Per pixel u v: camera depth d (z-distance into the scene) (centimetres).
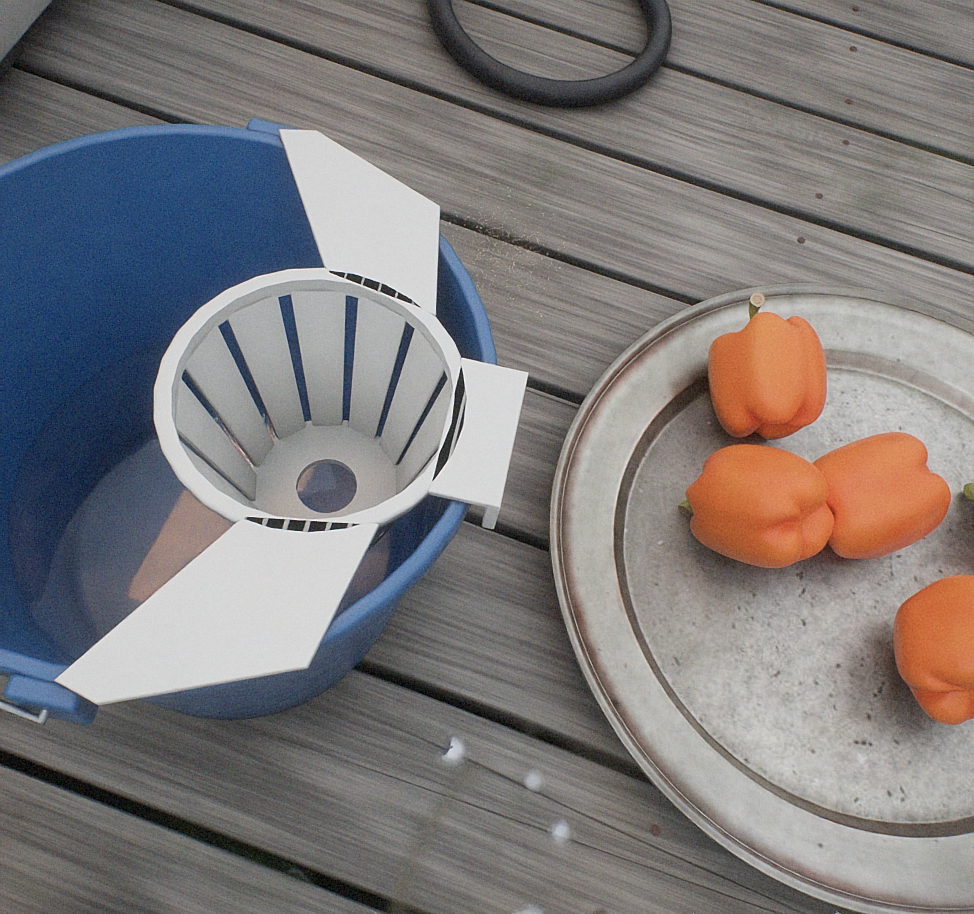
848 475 65.0
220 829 58.6
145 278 55.6
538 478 70.9
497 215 81.4
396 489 51.5
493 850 59.5
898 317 77.6
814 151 88.0
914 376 77.1
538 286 78.5
